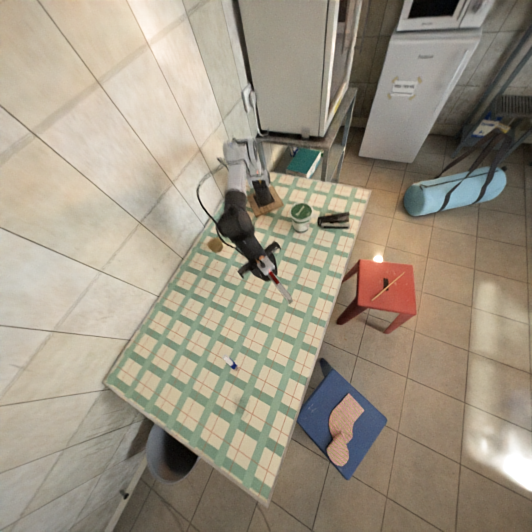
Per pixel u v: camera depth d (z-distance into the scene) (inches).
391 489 39.81
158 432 40.04
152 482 46.11
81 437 29.00
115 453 36.43
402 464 41.07
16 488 23.32
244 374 26.30
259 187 33.96
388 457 41.83
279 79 34.27
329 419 32.23
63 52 16.24
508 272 53.49
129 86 20.93
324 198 36.82
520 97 53.20
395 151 71.21
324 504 40.35
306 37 28.46
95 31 17.48
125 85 20.60
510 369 44.86
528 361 44.97
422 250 59.72
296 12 26.79
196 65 26.92
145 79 22.04
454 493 38.30
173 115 26.21
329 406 33.02
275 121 40.95
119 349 30.11
